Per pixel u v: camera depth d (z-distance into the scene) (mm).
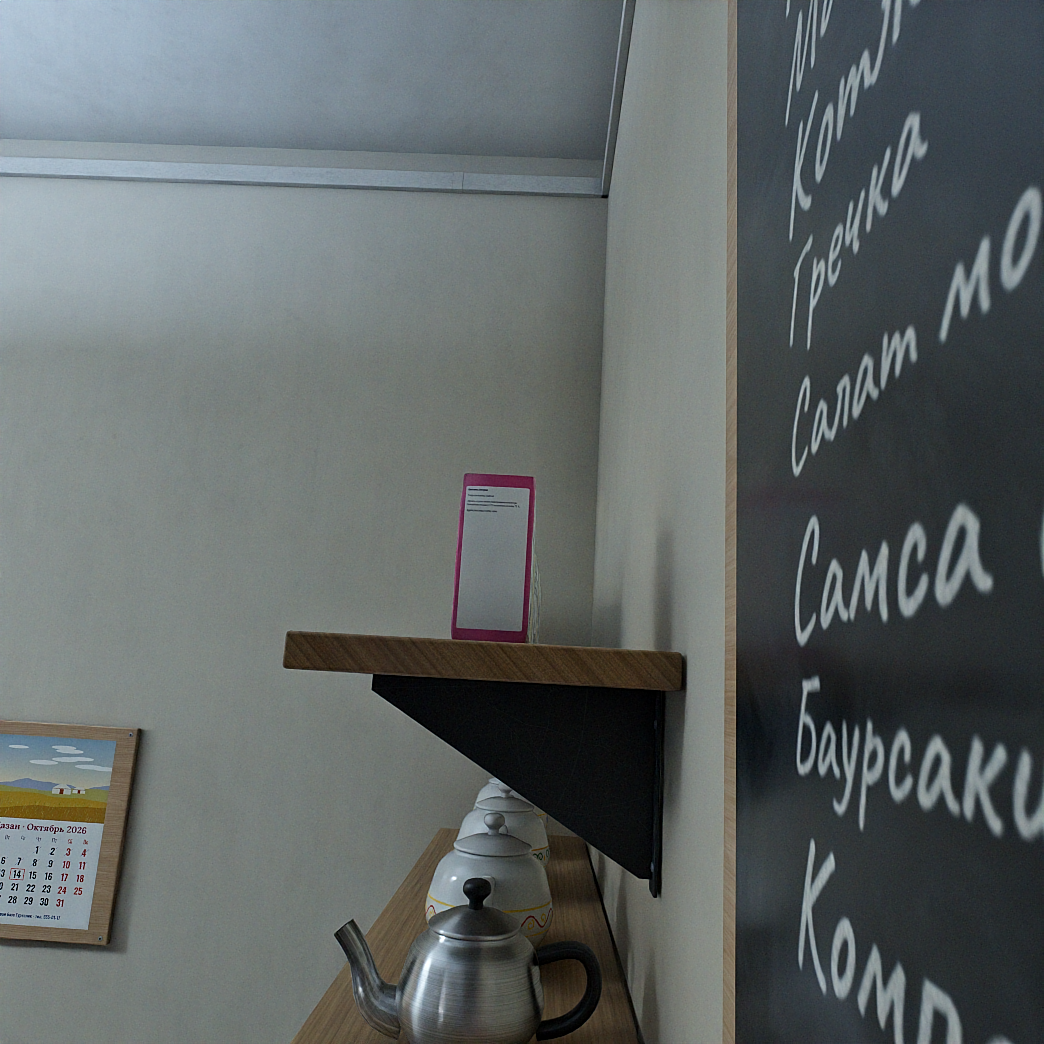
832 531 205
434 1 1360
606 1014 657
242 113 1663
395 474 1609
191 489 1612
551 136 1679
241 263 1712
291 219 1731
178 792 1492
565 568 1563
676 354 625
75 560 1587
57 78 1592
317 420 1636
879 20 191
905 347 168
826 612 207
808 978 206
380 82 1554
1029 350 123
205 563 1580
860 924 175
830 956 192
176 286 1705
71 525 1602
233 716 1519
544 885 766
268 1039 1404
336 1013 629
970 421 140
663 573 635
